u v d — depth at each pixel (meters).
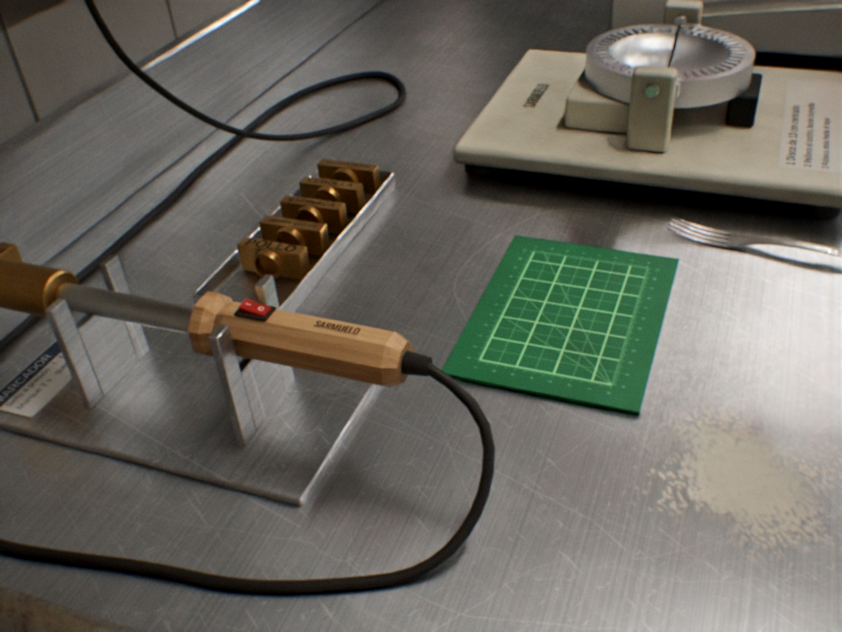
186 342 0.606
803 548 0.447
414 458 0.513
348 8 1.136
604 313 0.611
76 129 0.715
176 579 0.450
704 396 0.543
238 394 0.500
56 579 0.456
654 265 0.656
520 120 0.815
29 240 0.687
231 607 0.437
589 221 0.719
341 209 0.704
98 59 0.752
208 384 0.568
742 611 0.420
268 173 0.820
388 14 1.184
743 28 0.958
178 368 0.583
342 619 0.428
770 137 0.759
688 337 0.590
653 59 0.818
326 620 0.428
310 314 0.635
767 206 0.723
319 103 0.949
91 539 0.477
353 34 1.126
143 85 0.783
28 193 0.678
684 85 0.732
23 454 0.533
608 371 0.561
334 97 0.960
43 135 0.682
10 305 0.545
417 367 0.466
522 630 0.418
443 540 0.464
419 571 0.440
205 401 0.555
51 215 0.705
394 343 0.467
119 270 0.556
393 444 0.523
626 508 0.474
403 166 0.817
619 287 0.636
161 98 0.810
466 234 0.713
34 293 0.532
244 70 0.932
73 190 0.723
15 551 0.467
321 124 0.904
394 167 0.816
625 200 0.744
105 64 0.761
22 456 0.532
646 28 0.842
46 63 0.698
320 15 1.069
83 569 0.461
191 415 0.545
